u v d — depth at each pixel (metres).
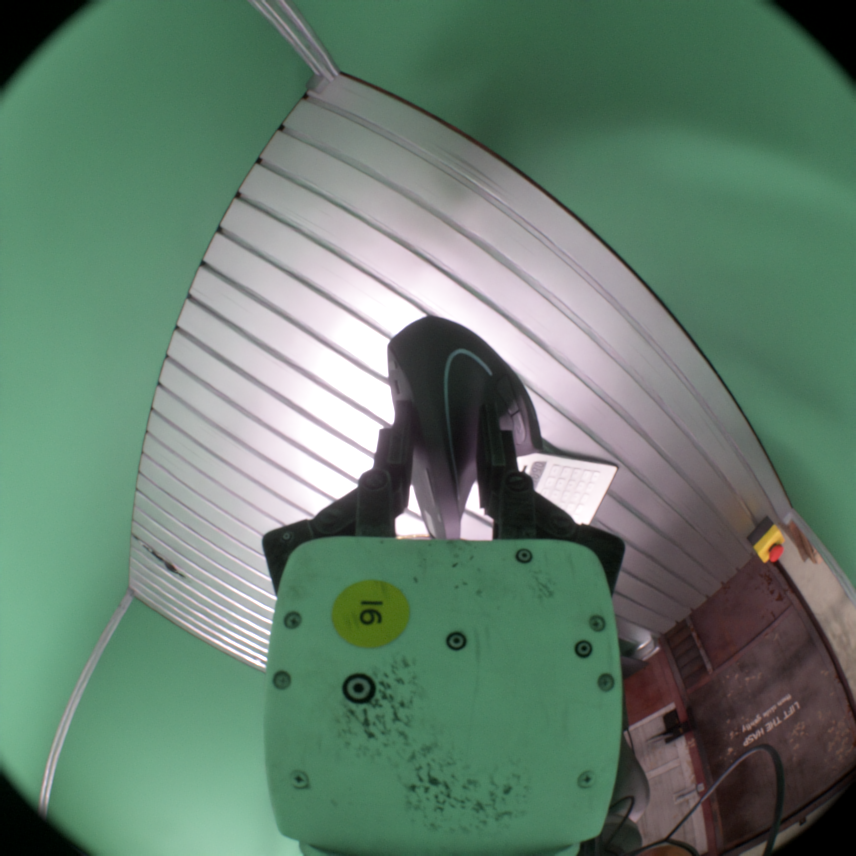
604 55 0.094
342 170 0.354
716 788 0.588
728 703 0.862
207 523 0.586
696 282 0.269
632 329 0.427
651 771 0.942
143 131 0.153
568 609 0.094
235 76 0.188
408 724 0.070
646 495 0.538
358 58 0.235
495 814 0.051
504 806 0.052
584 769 0.059
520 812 0.051
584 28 0.081
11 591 0.194
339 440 0.505
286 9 0.136
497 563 0.106
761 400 0.348
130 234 0.231
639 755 1.065
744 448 0.498
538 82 0.154
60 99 0.055
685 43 0.053
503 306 0.423
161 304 0.364
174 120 0.174
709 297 0.270
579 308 0.420
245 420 0.494
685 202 0.173
